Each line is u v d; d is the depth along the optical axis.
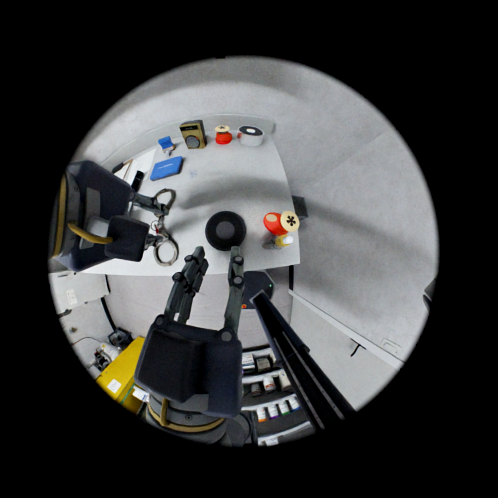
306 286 0.861
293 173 0.515
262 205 0.232
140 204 0.095
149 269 0.197
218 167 0.216
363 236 0.303
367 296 0.259
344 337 0.357
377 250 0.224
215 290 1.099
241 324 1.142
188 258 0.119
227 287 1.116
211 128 0.194
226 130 0.164
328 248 0.587
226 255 0.223
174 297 0.076
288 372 0.182
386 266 0.172
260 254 0.232
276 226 0.211
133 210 0.183
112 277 0.841
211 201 0.217
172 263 0.202
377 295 0.200
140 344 0.719
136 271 0.189
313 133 0.190
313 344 0.660
